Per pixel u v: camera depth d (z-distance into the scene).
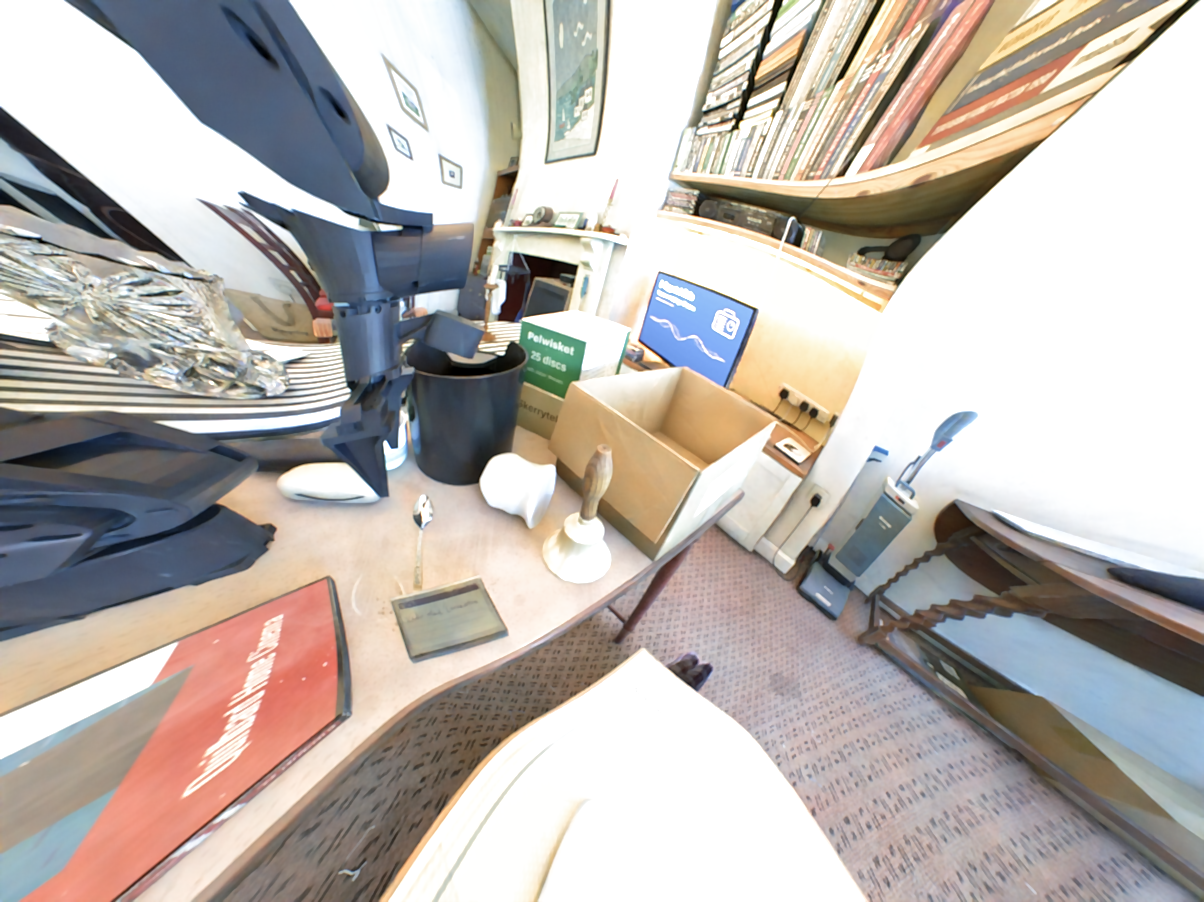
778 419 1.535
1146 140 0.589
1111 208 0.601
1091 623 0.893
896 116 0.730
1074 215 0.613
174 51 0.106
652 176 1.170
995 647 1.040
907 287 0.738
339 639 0.188
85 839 0.144
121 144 1.626
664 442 0.638
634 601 1.116
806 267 1.205
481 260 3.120
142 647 0.189
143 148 1.642
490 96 2.135
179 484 0.176
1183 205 0.730
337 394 0.395
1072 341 0.791
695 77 1.009
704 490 0.364
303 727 0.158
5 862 0.143
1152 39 0.739
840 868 0.182
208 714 0.162
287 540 0.246
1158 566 0.750
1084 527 0.859
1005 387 0.848
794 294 1.334
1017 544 0.708
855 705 0.830
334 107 0.120
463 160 2.209
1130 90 0.594
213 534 0.205
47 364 0.315
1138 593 0.622
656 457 0.339
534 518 0.374
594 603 0.329
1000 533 0.745
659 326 1.588
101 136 1.611
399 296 0.183
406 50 1.871
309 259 0.142
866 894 0.588
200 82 0.108
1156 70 0.586
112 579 0.189
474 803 0.154
